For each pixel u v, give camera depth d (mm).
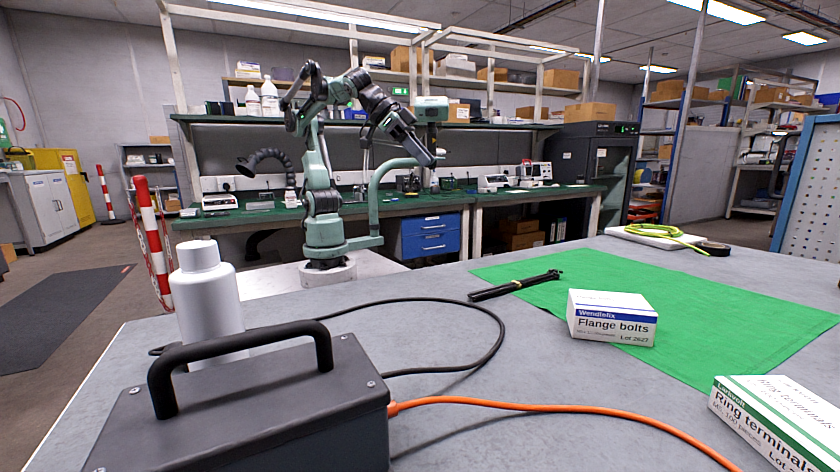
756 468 268
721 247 797
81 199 4835
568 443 293
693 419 317
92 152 5386
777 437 266
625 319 430
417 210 1921
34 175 3767
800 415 273
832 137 1412
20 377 1653
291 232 2345
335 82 622
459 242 2114
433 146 980
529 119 3056
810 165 1477
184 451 190
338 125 2190
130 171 5652
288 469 216
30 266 3347
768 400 290
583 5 4834
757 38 6403
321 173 819
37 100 4986
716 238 4021
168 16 1755
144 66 5430
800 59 7554
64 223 4224
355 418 232
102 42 5152
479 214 2122
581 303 453
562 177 3027
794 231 1548
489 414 326
